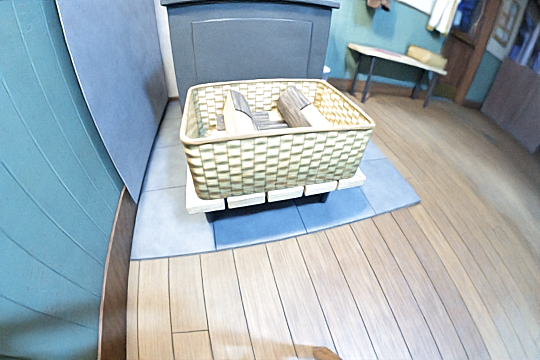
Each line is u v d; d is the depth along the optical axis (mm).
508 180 983
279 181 492
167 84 1311
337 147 457
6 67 154
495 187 914
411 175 943
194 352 417
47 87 269
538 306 349
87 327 292
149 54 907
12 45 154
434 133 1331
